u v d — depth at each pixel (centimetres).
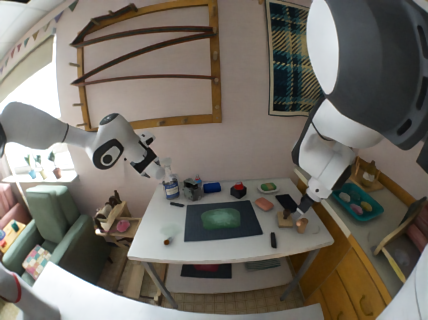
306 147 36.8
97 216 79.5
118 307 36.8
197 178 88.8
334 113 19.7
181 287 87.7
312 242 59.2
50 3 32.4
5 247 49.3
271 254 57.2
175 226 73.5
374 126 5.9
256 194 94.4
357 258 46.0
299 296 94.3
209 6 61.1
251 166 106.9
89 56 69.4
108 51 70.2
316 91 82.6
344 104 6.8
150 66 77.7
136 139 51.7
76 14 51.3
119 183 110.2
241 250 60.4
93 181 109.1
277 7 59.9
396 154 64.1
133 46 71.0
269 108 88.4
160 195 96.4
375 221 51.6
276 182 105.0
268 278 90.7
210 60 76.4
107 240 140.6
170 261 57.0
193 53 75.9
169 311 38.8
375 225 49.6
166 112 90.3
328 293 58.7
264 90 85.9
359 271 42.6
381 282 27.0
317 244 57.7
